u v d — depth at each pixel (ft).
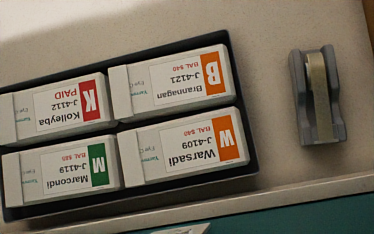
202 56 1.813
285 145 1.847
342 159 1.791
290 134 1.850
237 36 1.962
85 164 1.854
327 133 1.656
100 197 1.976
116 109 1.846
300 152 1.830
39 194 1.879
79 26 2.141
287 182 1.824
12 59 2.195
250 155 1.860
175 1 2.051
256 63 1.925
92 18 2.132
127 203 1.958
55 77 2.004
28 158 1.915
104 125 1.881
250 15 1.963
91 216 1.985
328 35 1.876
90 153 1.857
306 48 1.888
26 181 1.901
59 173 1.874
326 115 1.773
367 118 1.793
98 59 2.093
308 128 1.673
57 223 2.015
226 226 1.345
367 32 1.843
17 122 1.953
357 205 1.275
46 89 1.946
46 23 2.183
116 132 2.005
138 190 1.943
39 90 1.953
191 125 1.780
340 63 1.848
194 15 2.021
